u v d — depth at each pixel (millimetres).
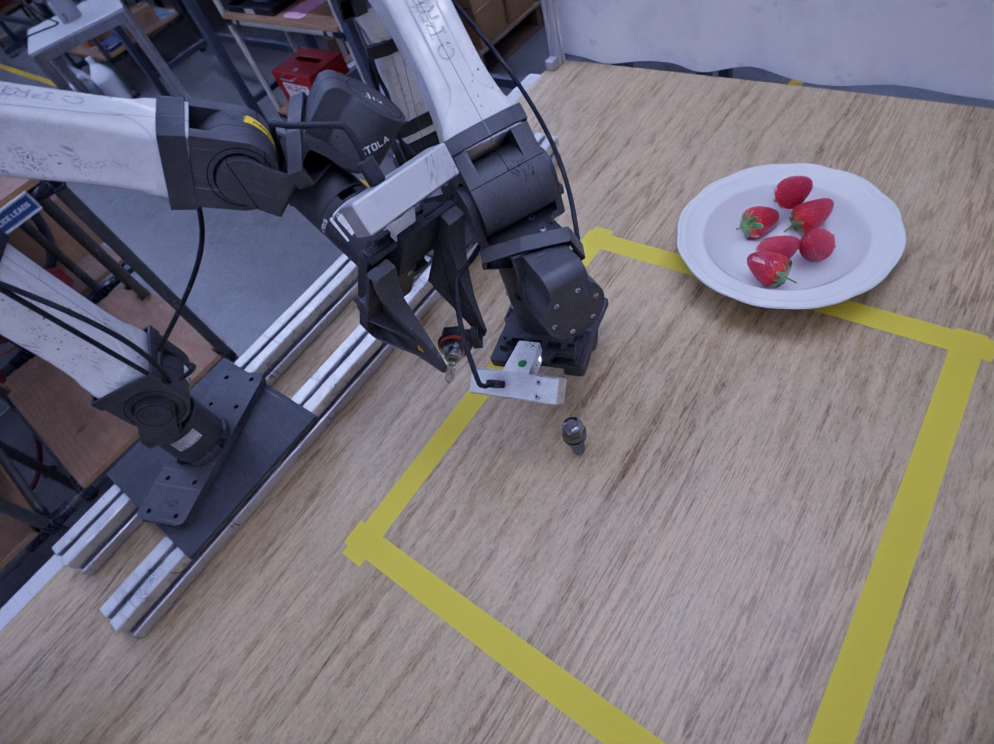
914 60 798
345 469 678
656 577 527
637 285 733
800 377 607
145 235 2798
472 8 2659
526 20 3051
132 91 3851
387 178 409
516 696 499
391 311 467
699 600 508
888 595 475
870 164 757
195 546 610
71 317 494
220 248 2572
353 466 678
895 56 806
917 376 577
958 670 436
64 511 1393
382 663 541
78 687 600
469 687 512
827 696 446
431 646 540
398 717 511
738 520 539
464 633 539
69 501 1403
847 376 595
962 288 621
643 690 479
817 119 832
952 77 781
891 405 566
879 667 449
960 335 590
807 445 564
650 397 636
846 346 614
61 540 666
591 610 524
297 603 596
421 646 542
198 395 742
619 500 577
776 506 538
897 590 476
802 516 527
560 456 621
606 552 551
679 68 2524
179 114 420
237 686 561
